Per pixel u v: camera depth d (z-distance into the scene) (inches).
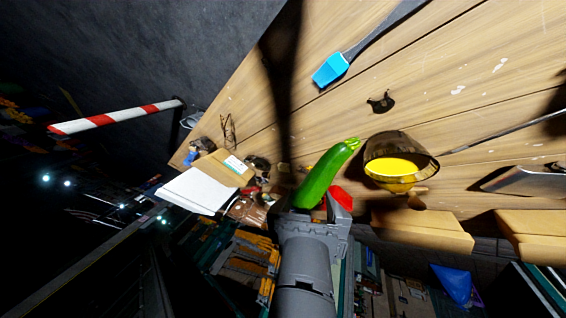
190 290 157.57
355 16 6.04
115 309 202.33
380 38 6.31
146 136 94.53
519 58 5.51
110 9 35.13
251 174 20.91
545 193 8.61
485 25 5.18
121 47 43.23
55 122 138.63
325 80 8.07
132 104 67.76
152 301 176.83
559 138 7.00
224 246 191.94
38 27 48.05
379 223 15.82
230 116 13.62
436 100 7.40
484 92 6.58
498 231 14.03
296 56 7.91
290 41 7.46
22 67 74.82
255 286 219.57
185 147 23.09
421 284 168.80
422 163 7.59
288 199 8.59
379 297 175.63
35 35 51.71
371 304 192.24
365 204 18.47
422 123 8.57
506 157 8.47
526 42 5.18
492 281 96.35
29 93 103.33
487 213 12.59
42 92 93.45
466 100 7.01
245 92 10.90
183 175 23.78
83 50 49.68
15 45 60.93
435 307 163.58
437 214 14.12
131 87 57.45
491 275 88.74
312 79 8.58
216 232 221.78
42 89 89.45
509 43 5.32
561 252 9.09
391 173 8.92
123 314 182.04
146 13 33.09
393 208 16.69
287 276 4.85
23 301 98.33
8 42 60.88
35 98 107.79
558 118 6.46
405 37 6.05
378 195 15.91
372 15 5.87
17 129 137.42
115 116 39.24
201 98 49.27
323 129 11.24
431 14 5.38
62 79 70.90
